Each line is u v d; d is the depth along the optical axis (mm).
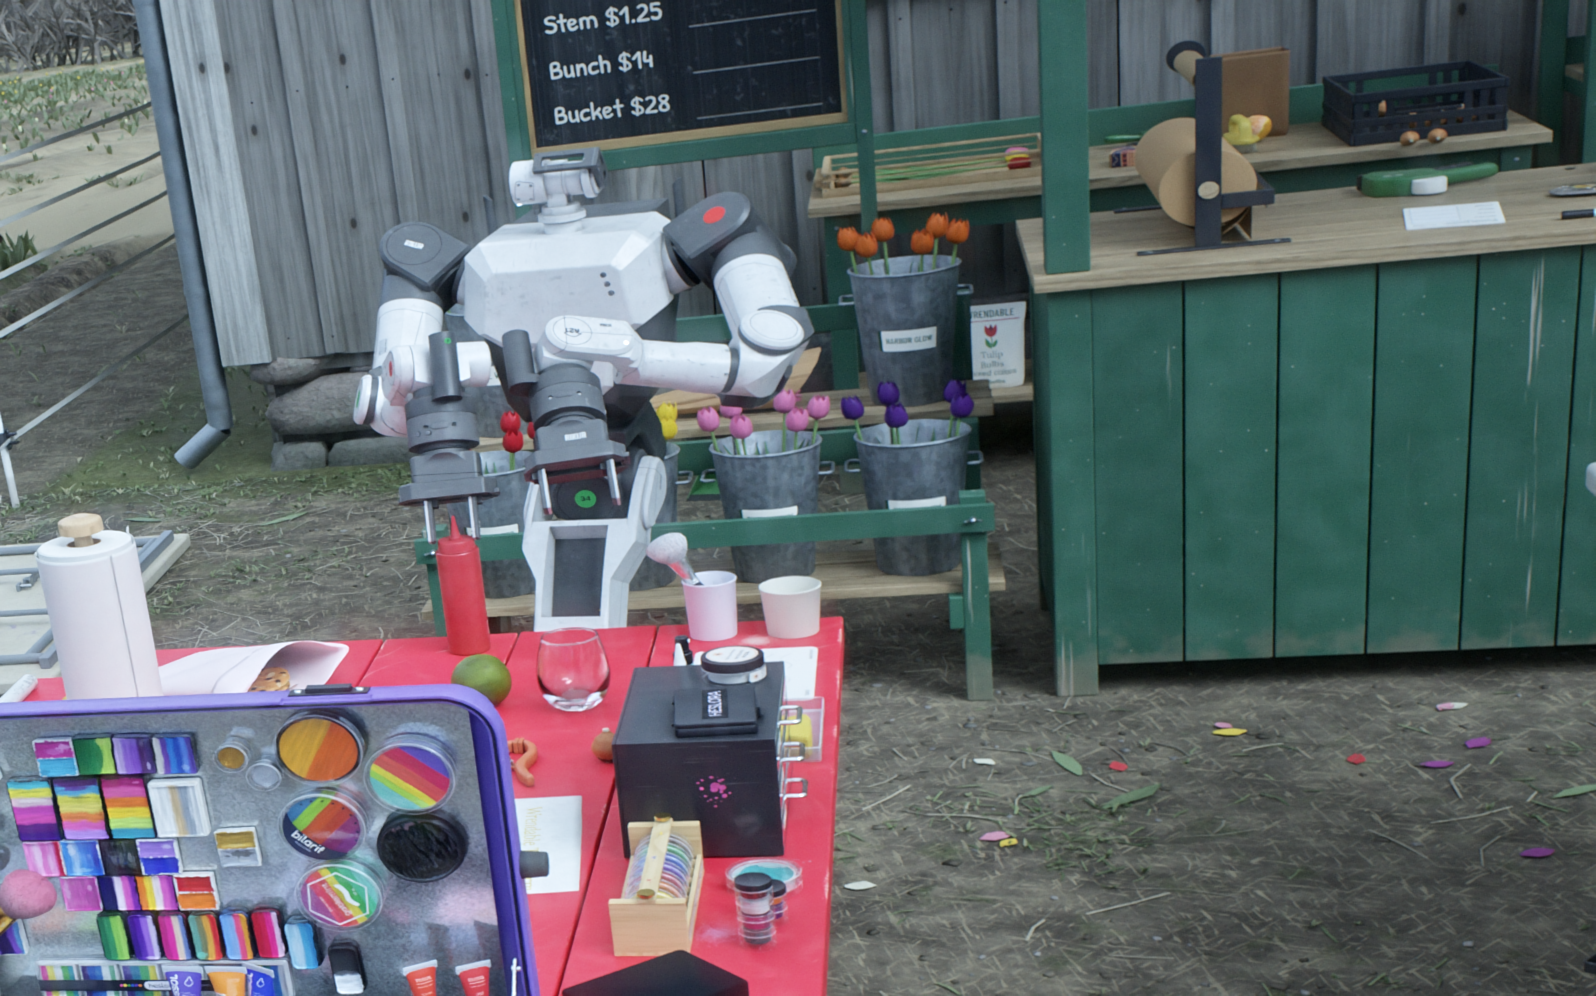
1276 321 4008
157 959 1947
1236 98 5572
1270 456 4107
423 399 2989
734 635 2958
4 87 48613
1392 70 5531
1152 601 4276
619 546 3328
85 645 2807
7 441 7011
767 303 3052
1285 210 4314
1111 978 3353
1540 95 5504
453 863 1824
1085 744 4170
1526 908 3366
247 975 1900
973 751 4216
